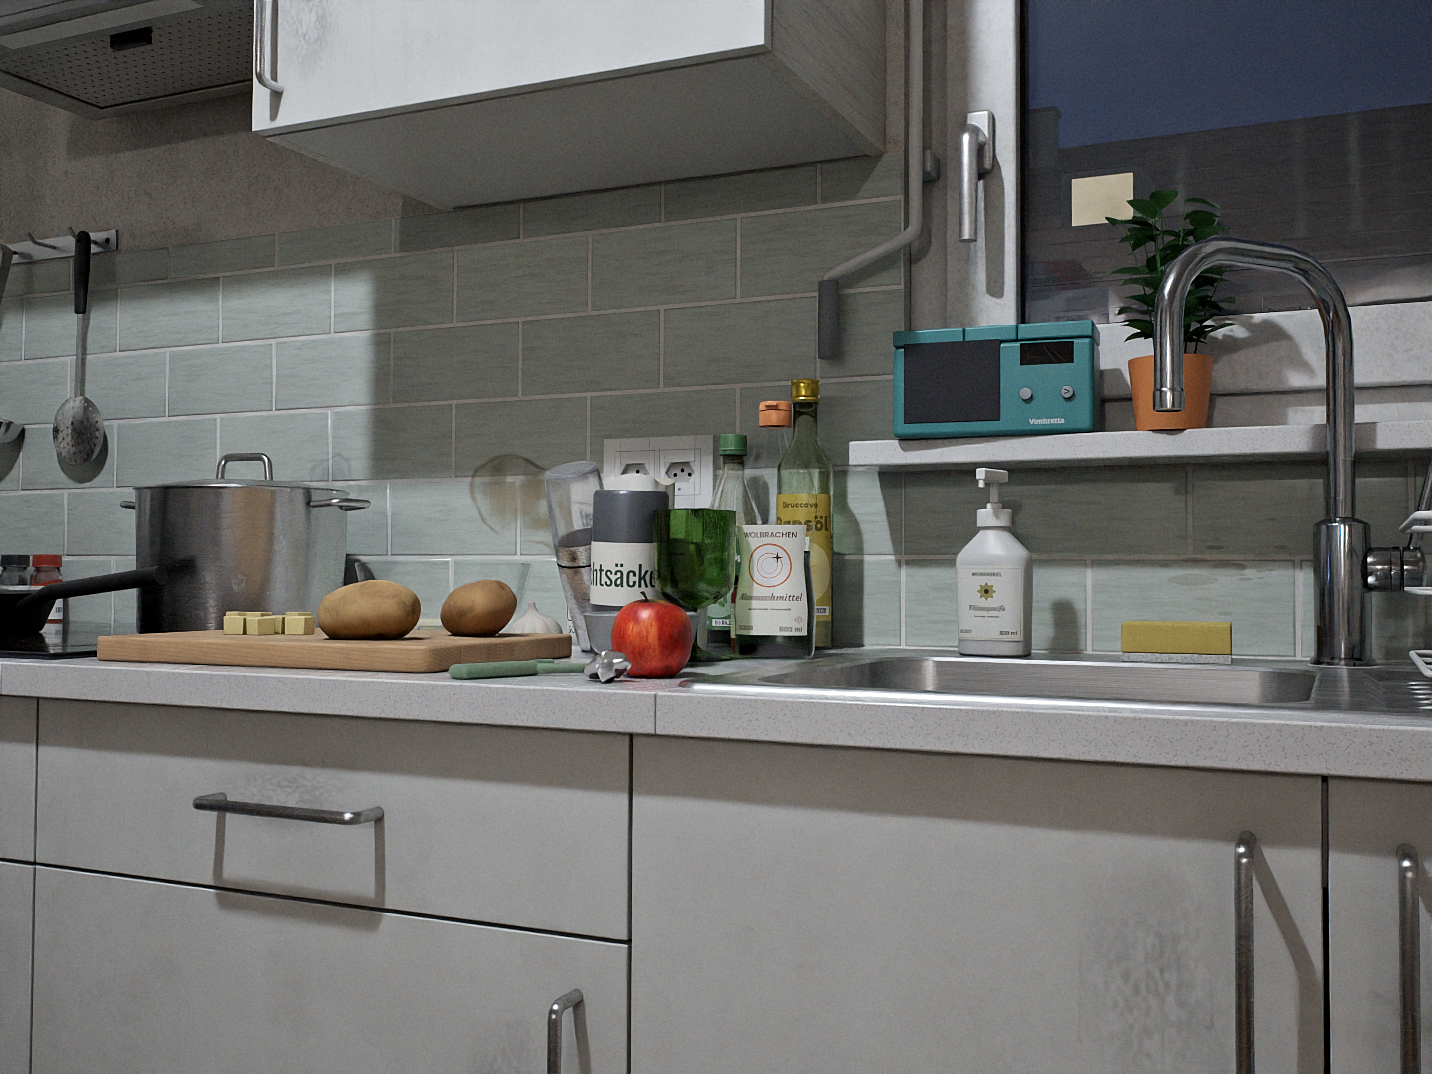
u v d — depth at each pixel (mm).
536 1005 999
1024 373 1359
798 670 1126
